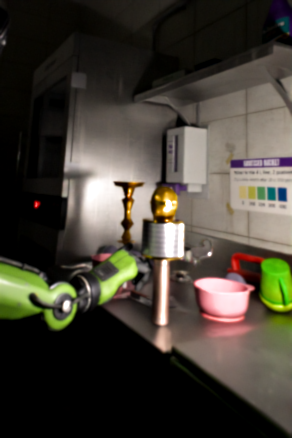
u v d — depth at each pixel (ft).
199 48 5.095
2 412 5.148
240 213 4.075
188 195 4.873
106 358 4.362
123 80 4.948
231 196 4.208
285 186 3.604
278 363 1.923
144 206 4.856
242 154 4.149
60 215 4.306
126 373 4.459
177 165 4.566
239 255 3.622
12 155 8.667
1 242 8.329
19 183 8.664
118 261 2.402
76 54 4.663
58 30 9.645
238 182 4.139
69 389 4.127
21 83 8.987
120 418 3.602
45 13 9.532
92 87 4.705
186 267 3.499
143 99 4.653
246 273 3.528
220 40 4.727
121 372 4.430
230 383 1.703
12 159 8.655
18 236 5.881
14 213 8.531
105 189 4.611
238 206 4.099
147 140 5.012
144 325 2.456
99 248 4.476
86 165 4.527
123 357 4.463
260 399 1.602
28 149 6.103
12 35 9.040
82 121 4.576
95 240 4.463
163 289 2.490
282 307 2.816
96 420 3.408
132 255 2.481
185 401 1.894
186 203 4.925
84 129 4.575
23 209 5.521
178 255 2.483
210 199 4.522
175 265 3.502
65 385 4.111
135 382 4.081
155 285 2.507
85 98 4.637
